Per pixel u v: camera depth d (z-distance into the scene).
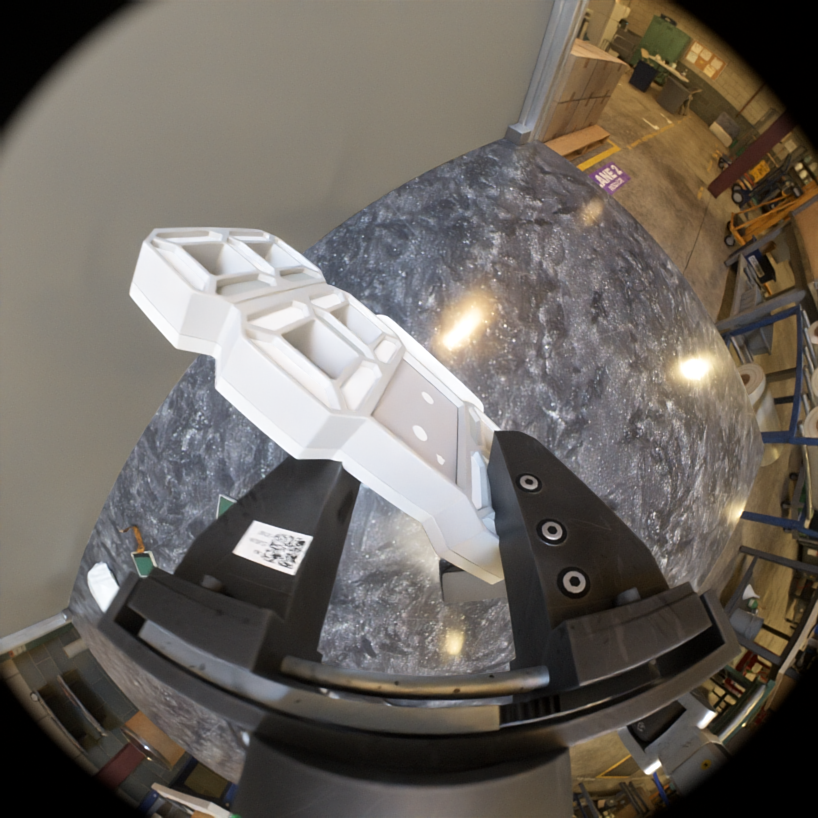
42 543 0.140
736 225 0.893
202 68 0.051
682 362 0.247
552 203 0.274
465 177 0.281
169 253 0.062
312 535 0.060
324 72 0.101
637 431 0.242
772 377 0.654
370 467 0.085
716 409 0.238
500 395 0.252
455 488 0.084
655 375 0.247
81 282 0.096
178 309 0.061
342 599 0.236
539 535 0.057
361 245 0.273
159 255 0.055
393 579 0.237
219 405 0.260
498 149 0.287
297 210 0.217
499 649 0.223
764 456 0.532
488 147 0.288
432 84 0.154
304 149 0.161
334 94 0.125
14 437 0.082
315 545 0.061
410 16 0.072
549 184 0.278
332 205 0.242
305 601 0.051
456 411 0.137
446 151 0.264
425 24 0.083
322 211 0.241
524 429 0.248
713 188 1.096
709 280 1.063
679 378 0.245
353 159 0.203
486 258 0.267
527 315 0.259
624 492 0.236
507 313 0.260
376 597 0.236
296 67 0.087
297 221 0.229
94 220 0.078
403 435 0.091
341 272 0.270
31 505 0.115
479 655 0.223
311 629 0.051
